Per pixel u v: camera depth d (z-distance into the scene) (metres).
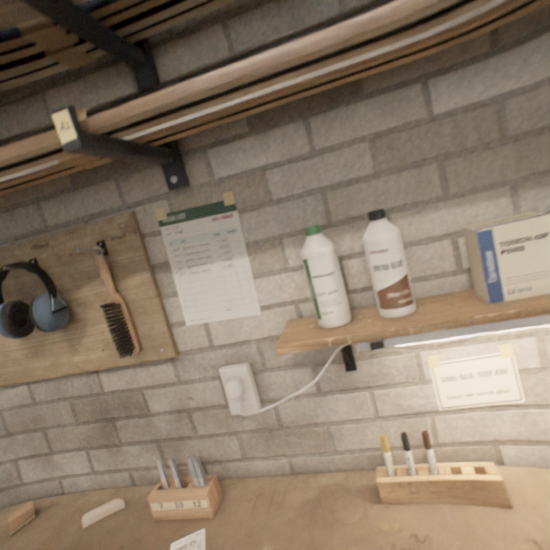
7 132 0.917
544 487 0.742
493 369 0.770
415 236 0.755
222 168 0.817
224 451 0.955
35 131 0.760
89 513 0.950
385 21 0.447
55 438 1.072
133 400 0.988
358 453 0.874
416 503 0.750
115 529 0.899
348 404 0.856
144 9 0.648
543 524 0.686
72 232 0.910
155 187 0.860
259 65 0.488
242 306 0.868
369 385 0.836
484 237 0.629
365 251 0.706
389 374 0.821
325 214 0.786
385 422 0.845
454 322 0.625
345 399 0.856
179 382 0.946
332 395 0.861
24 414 1.079
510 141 0.688
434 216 0.740
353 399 0.851
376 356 0.820
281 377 0.881
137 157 0.686
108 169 0.878
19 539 0.991
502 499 0.709
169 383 0.953
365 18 0.451
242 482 0.932
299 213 0.798
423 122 0.713
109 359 0.958
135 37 0.723
